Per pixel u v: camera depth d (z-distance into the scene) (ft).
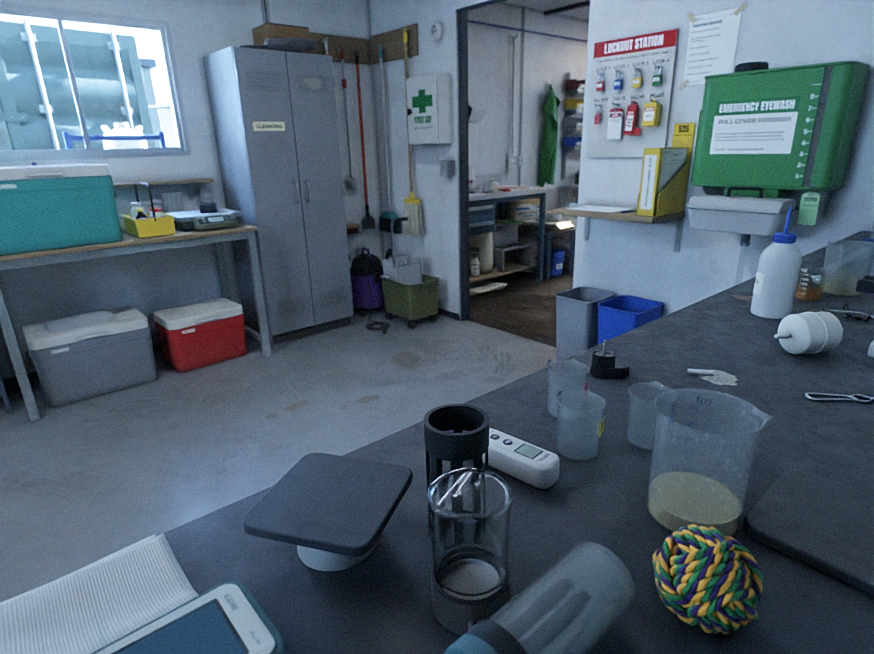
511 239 16.977
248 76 10.149
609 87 8.929
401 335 12.339
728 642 1.302
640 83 8.470
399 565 1.565
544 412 2.431
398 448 2.170
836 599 1.415
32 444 8.077
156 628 1.204
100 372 9.551
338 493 1.598
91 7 9.633
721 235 8.208
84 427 8.541
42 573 5.586
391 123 13.487
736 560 1.263
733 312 3.759
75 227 8.589
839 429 2.232
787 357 2.971
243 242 11.706
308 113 11.100
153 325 11.591
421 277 13.282
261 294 10.853
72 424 8.645
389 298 13.093
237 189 11.257
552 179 18.549
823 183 6.486
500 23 15.934
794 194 7.365
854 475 1.928
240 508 1.830
